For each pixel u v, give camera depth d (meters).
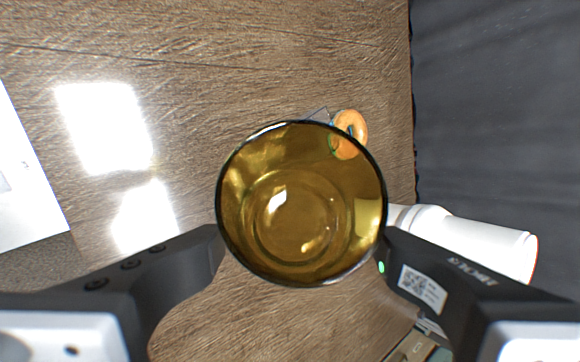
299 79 0.441
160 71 0.321
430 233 0.394
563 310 0.051
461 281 0.076
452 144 0.599
